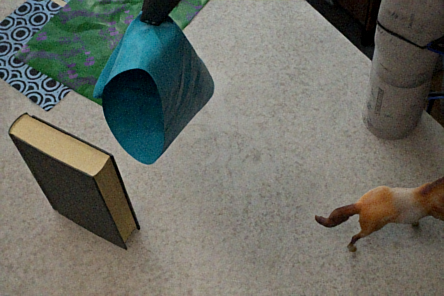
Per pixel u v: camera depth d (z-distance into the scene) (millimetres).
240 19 1264
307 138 1118
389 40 920
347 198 1056
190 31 1254
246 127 1135
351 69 1189
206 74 811
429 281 978
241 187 1075
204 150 1115
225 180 1083
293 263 1003
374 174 1076
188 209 1059
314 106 1151
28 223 1059
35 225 1057
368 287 978
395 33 900
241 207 1056
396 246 1009
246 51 1222
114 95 744
